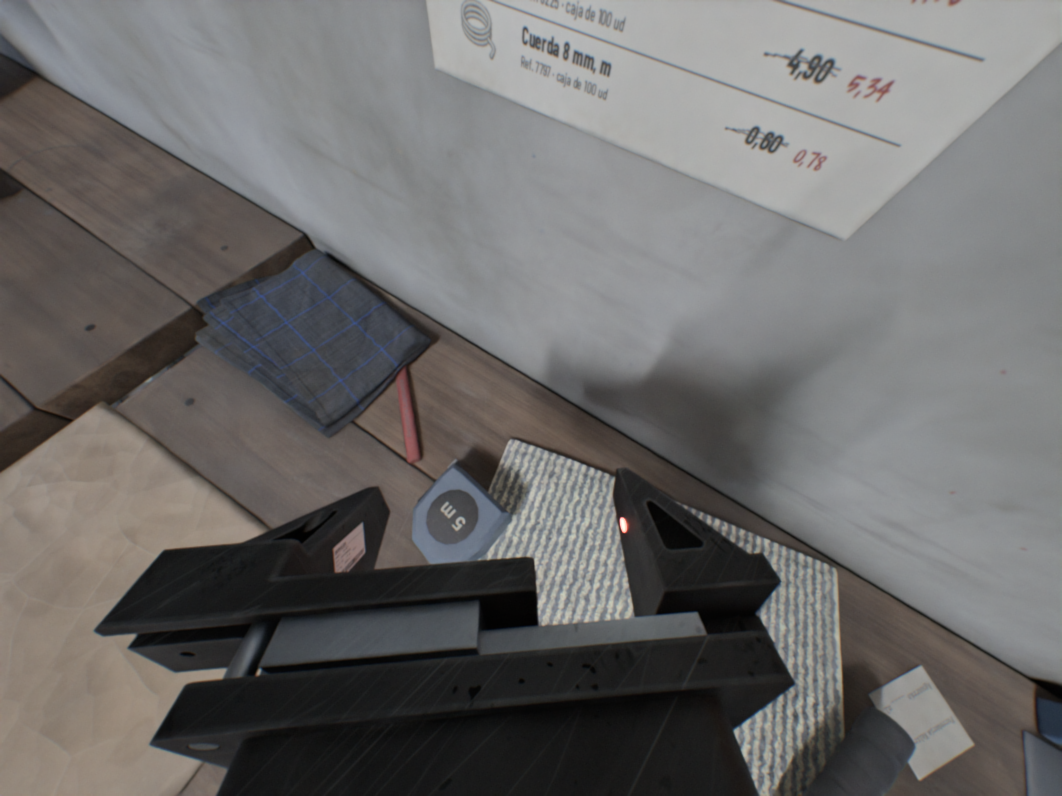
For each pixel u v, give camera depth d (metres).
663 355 0.238
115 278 0.365
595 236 0.197
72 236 0.386
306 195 0.350
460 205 0.238
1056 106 0.090
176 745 0.055
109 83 0.413
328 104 0.236
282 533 0.095
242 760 0.053
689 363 0.230
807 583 0.294
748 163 0.133
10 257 0.367
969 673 0.277
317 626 0.066
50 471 0.291
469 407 0.350
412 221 0.282
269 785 0.050
